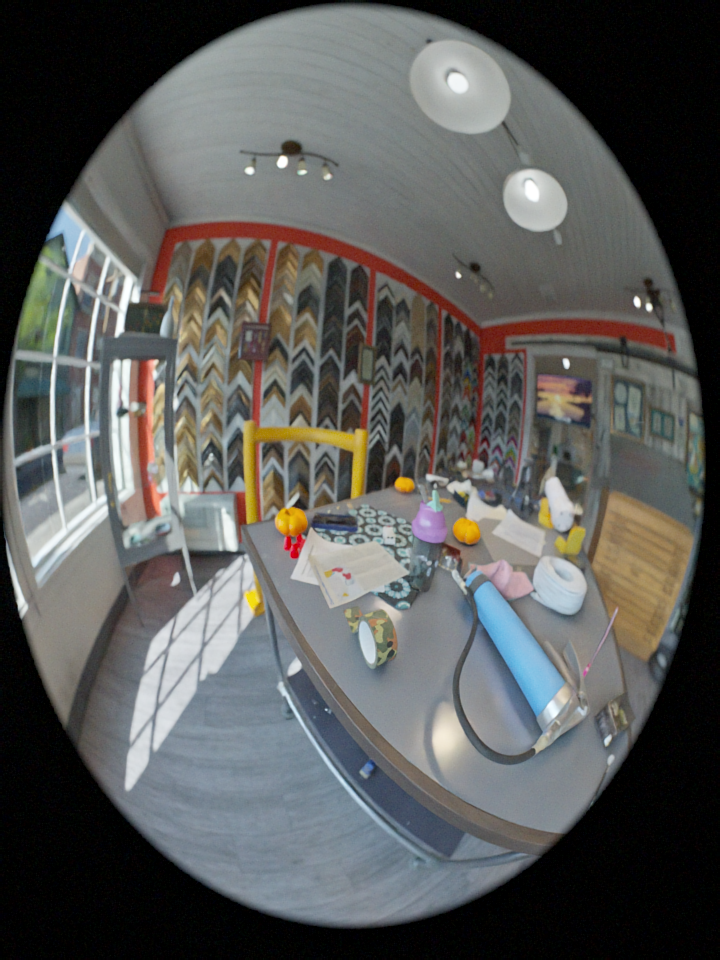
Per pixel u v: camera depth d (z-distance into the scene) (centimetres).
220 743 42.9
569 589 23.8
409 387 230.3
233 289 134.2
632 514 45.7
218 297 129.8
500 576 35.6
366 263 184.0
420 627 31.5
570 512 53.6
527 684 14.2
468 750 11.7
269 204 116.7
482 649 25.0
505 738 10.8
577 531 40.6
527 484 76.7
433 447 267.6
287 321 161.6
